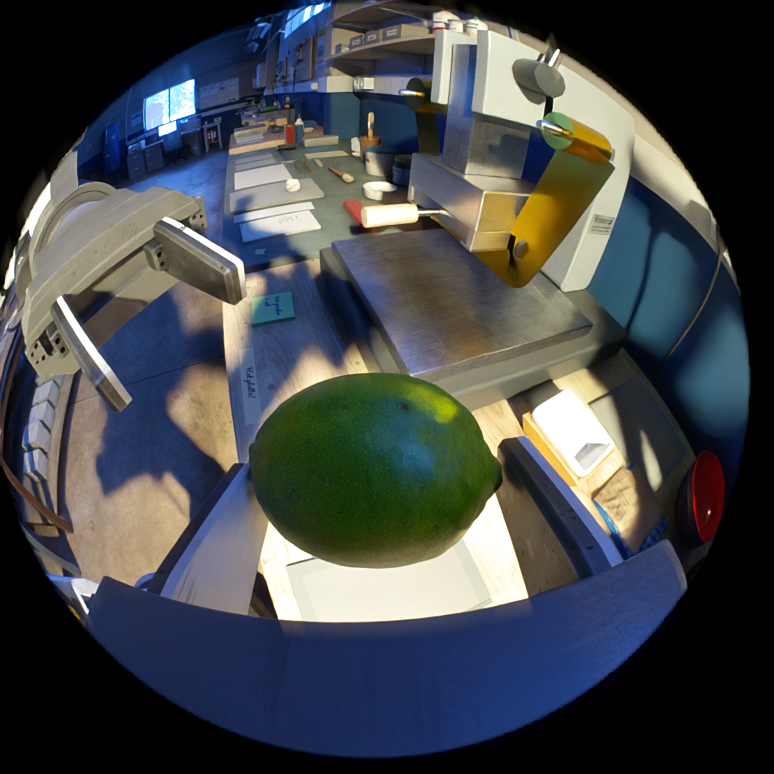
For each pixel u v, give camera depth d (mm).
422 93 363
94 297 118
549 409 415
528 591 64
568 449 393
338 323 561
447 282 507
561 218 286
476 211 337
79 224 110
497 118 292
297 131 1625
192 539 61
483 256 441
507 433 435
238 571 72
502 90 236
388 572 317
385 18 796
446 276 518
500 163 347
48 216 95
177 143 4933
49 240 106
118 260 117
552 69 175
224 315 569
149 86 3463
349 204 855
